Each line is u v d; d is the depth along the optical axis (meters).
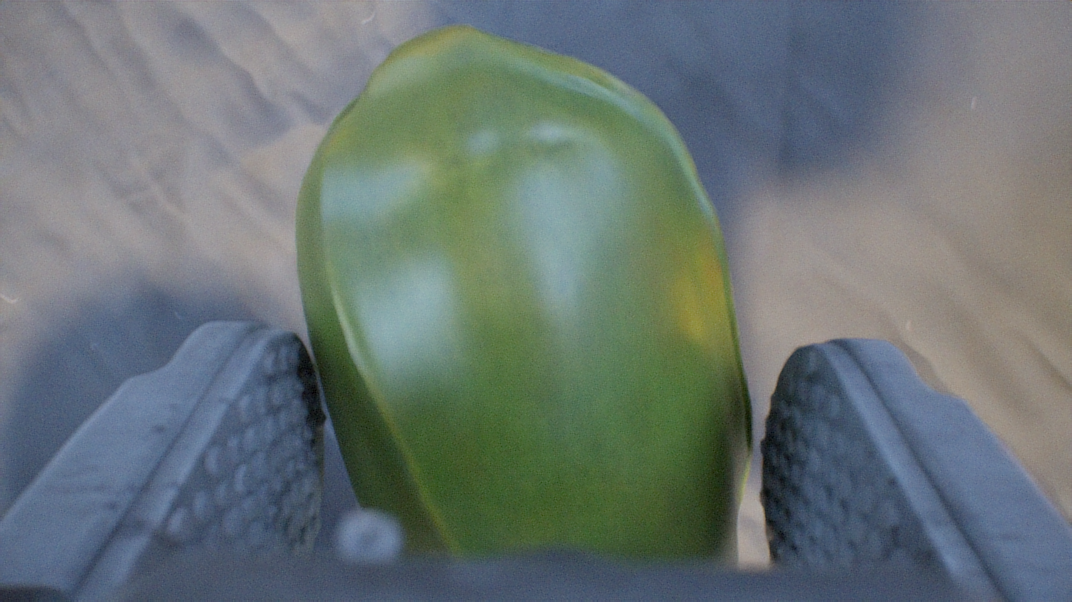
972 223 0.179
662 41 0.182
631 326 0.084
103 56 0.191
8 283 0.195
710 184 0.183
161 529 0.064
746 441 0.113
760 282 0.183
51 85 0.192
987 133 0.178
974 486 0.068
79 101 0.192
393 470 0.089
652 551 0.089
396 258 0.080
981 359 0.180
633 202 0.084
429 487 0.083
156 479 0.068
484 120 0.081
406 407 0.082
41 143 0.193
